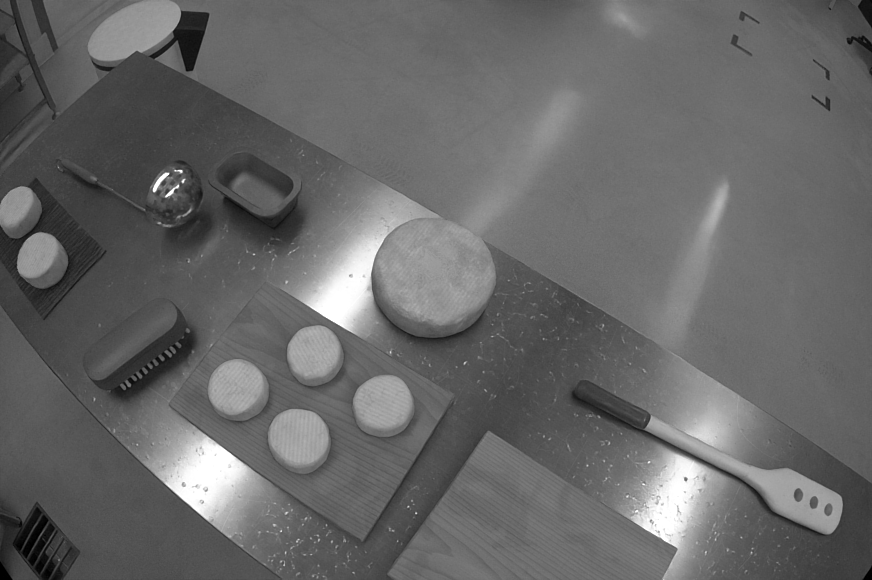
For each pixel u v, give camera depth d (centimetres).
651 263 209.7
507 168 225.0
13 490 140.7
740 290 208.2
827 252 224.7
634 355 92.9
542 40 270.5
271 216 92.1
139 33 149.6
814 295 211.5
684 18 303.4
